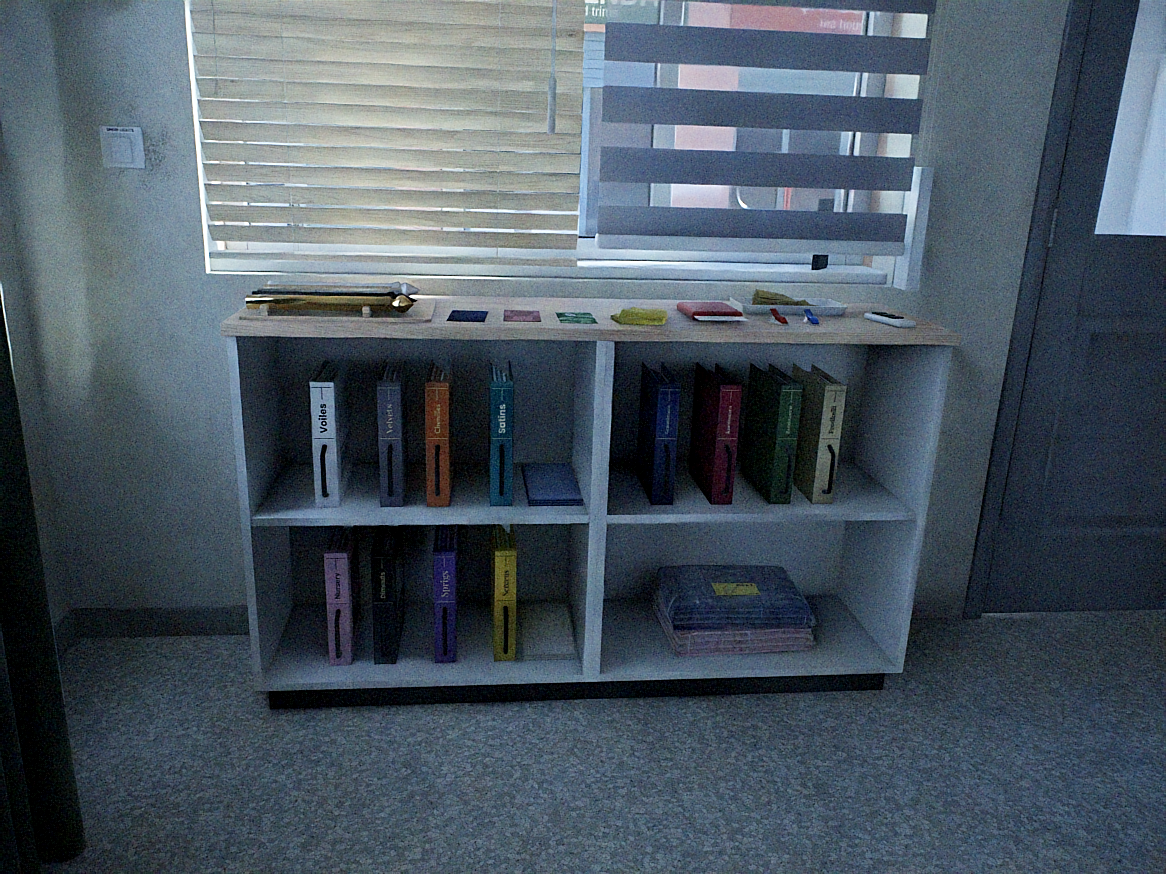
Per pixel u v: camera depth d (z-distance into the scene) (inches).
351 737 76.07
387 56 76.22
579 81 78.10
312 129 76.74
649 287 85.90
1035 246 88.16
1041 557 99.16
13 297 78.14
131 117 77.01
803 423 82.57
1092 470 96.87
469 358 85.17
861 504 80.73
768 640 84.57
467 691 81.03
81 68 75.54
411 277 83.31
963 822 68.67
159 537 87.93
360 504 76.73
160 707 79.21
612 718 79.90
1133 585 101.48
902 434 81.96
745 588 86.25
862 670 82.92
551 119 76.36
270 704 79.35
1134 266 90.51
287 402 84.57
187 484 86.71
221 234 78.81
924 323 77.87
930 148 84.89
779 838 66.38
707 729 78.82
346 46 75.24
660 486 78.29
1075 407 94.53
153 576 89.02
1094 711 83.46
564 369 86.44
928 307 89.39
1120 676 89.44
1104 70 84.57
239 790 69.37
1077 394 94.14
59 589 86.88
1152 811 70.58
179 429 85.11
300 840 64.58
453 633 80.28
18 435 52.91
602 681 82.19
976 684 87.17
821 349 88.57
